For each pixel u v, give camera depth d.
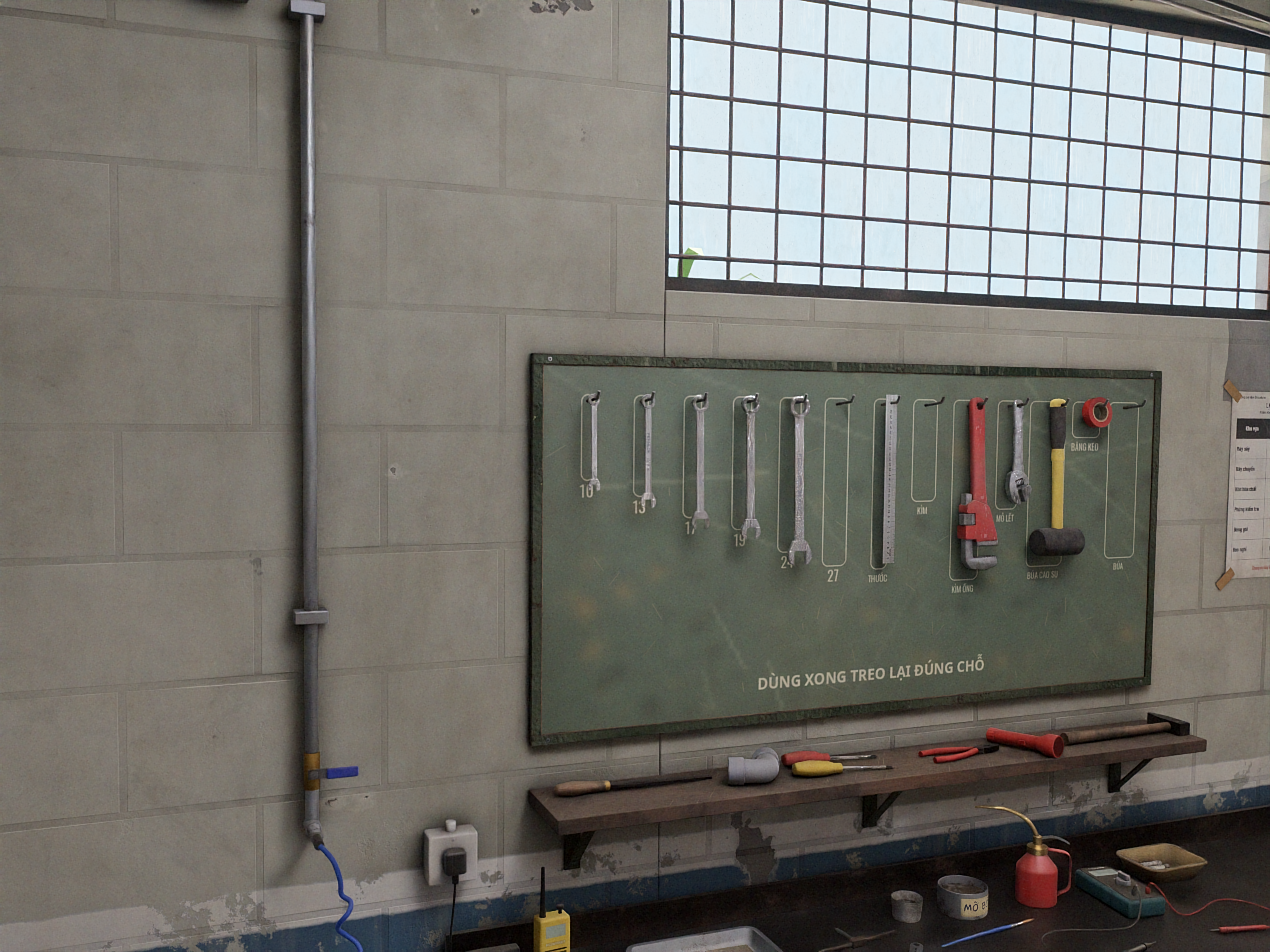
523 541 2.037
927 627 2.341
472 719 2.022
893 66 2.327
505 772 2.049
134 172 1.777
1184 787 2.640
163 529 1.822
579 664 2.073
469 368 1.984
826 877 2.279
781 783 2.112
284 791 1.912
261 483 1.871
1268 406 2.663
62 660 1.780
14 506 1.744
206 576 1.849
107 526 1.792
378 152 1.908
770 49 2.226
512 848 2.062
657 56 2.075
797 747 2.264
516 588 2.037
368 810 1.965
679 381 2.112
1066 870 2.474
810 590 2.237
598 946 2.102
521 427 2.023
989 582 2.391
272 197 1.852
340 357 1.905
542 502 2.031
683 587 2.139
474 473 1.998
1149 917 2.246
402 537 1.959
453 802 2.018
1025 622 2.430
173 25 1.785
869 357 2.272
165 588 1.828
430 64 1.930
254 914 1.906
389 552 1.952
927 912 2.259
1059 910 2.274
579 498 2.055
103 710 1.805
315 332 1.859
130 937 1.839
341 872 1.954
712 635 2.166
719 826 2.211
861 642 2.286
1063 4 2.464
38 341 1.743
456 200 1.959
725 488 2.158
